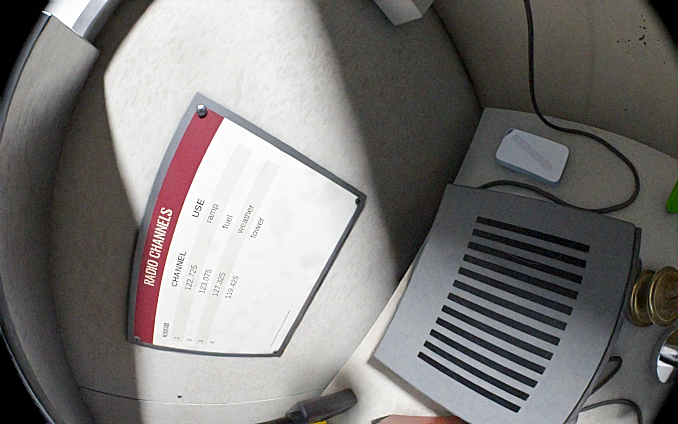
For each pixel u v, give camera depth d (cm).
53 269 7.1
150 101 10.8
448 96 30.9
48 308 5.7
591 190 16.6
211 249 17.5
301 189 21.2
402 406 23.7
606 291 9.0
